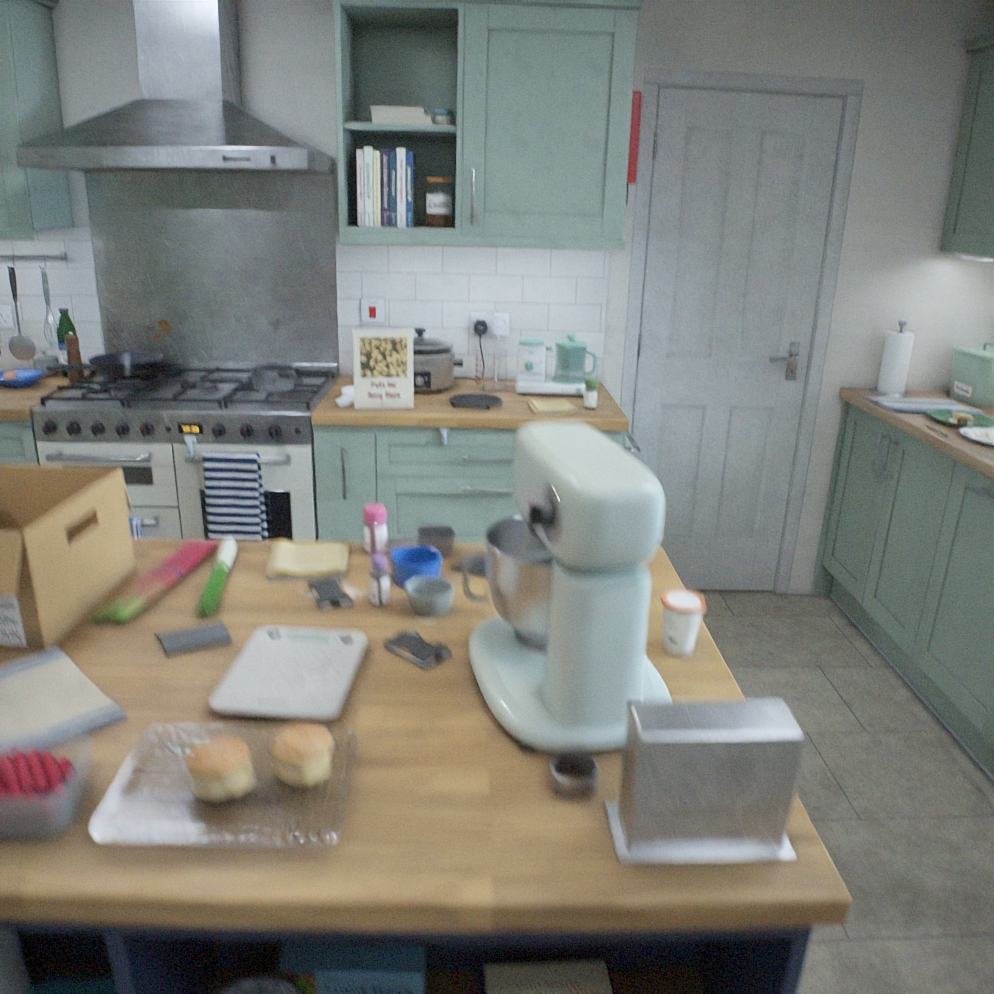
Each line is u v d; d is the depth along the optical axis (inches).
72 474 55.50
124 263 118.06
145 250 117.54
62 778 34.26
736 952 40.28
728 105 113.68
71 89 110.05
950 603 99.31
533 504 37.85
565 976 43.64
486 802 36.18
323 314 121.37
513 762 38.89
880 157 115.79
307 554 60.03
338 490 105.95
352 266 118.94
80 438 102.68
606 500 35.19
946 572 100.24
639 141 114.61
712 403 128.21
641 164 115.52
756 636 124.79
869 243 119.87
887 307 123.12
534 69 100.06
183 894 30.60
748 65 111.37
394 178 105.56
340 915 30.78
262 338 122.31
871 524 119.45
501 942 45.40
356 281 119.67
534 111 101.71
